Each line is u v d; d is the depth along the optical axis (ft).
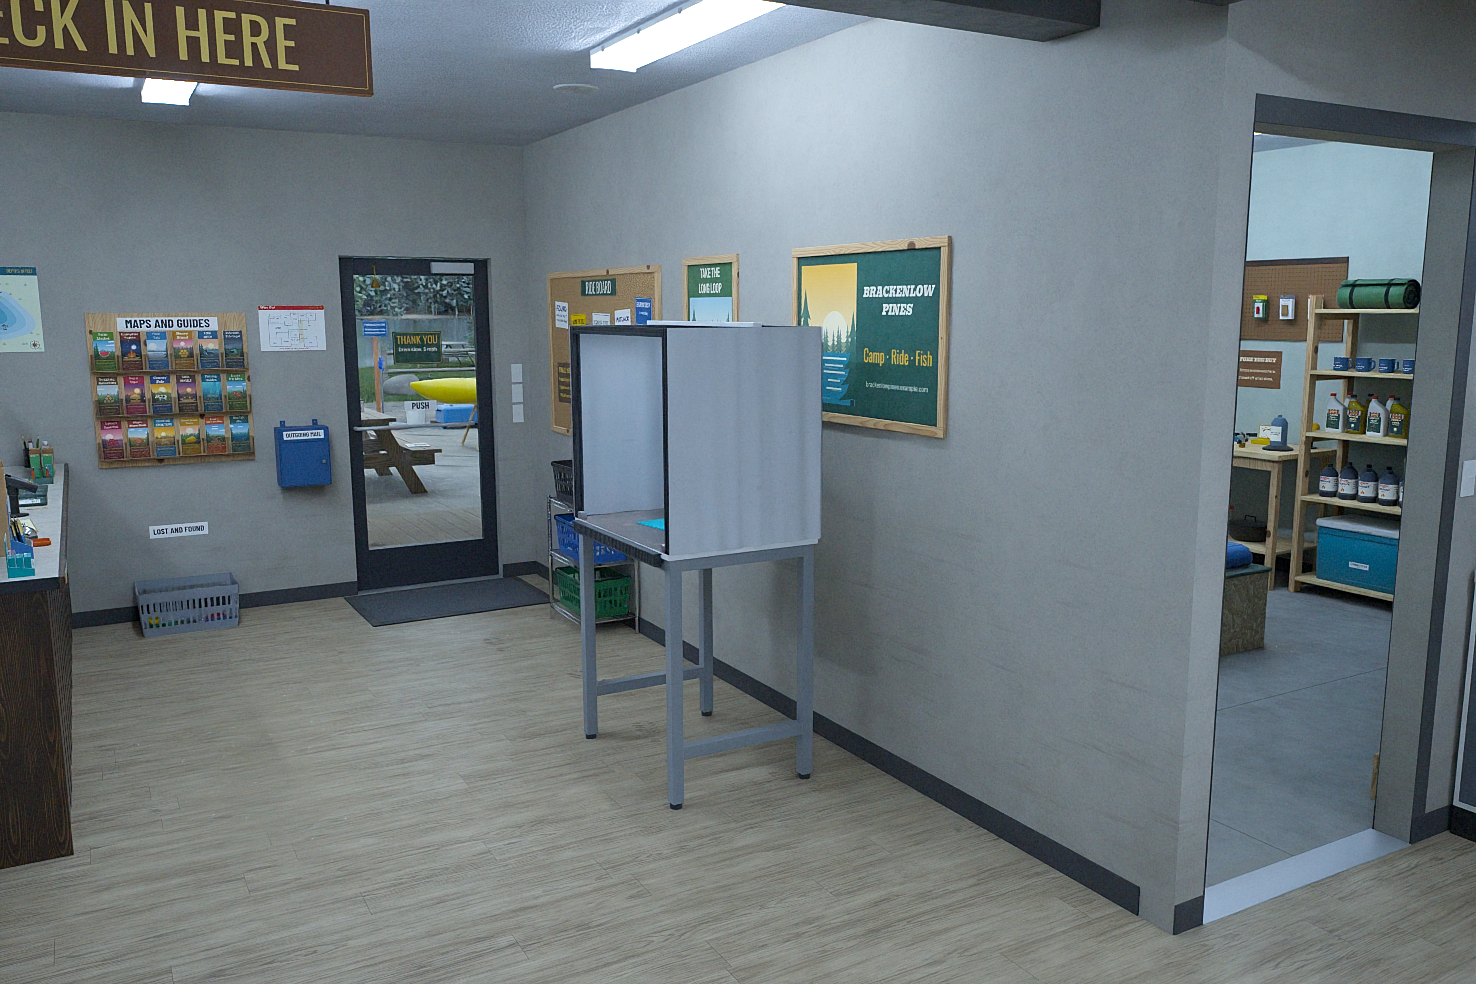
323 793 13.896
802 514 13.619
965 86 12.189
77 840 12.683
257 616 21.921
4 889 11.614
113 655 19.472
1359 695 17.280
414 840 12.659
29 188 19.861
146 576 21.591
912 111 12.975
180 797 13.793
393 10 13.020
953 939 10.644
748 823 13.053
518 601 22.862
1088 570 11.241
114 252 20.613
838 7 9.852
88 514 20.981
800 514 13.589
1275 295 24.989
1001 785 12.609
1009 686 12.365
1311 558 24.813
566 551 20.982
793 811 13.361
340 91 7.776
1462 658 12.518
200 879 11.806
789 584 16.131
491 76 16.732
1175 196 10.004
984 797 12.873
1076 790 11.628
